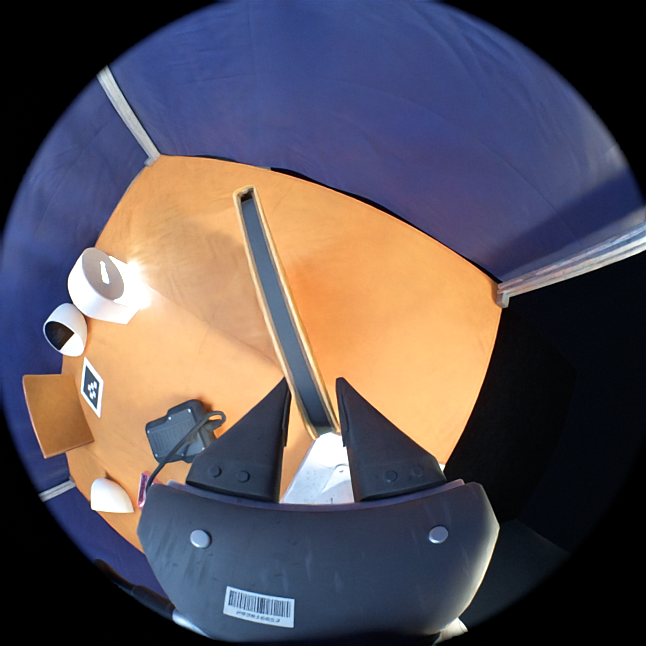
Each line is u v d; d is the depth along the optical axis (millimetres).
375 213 296
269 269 107
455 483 55
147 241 266
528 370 1250
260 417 85
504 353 1244
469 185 177
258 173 293
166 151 278
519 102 50
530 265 224
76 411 189
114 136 145
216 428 224
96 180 174
